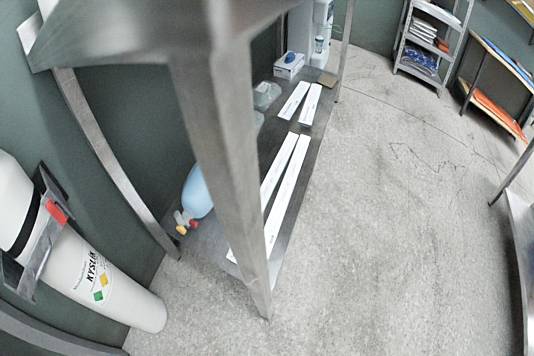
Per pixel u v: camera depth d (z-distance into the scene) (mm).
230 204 188
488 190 1067
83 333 403
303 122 965
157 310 634
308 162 867
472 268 781
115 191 523
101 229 485
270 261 650
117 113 466
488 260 789
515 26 857
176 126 746
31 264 166
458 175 1132
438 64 1757
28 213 168
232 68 112
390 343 660
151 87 567
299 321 731
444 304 711
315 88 1132
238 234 230
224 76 107
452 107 1632
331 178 1090
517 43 940
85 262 323
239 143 149
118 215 551
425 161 1184
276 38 1406
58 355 280
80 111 292
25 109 180
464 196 1036
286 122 1000
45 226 202
